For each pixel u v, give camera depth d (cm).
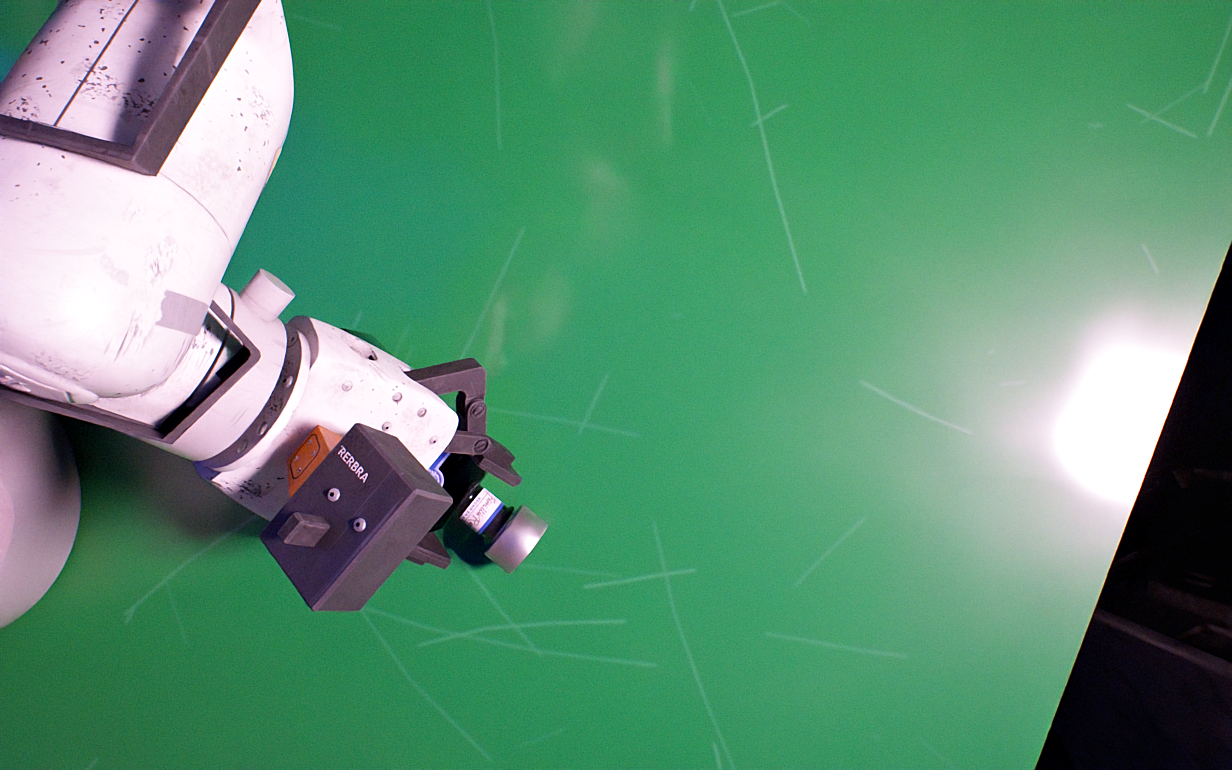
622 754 50.1
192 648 50.5
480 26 51.9
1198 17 51.7
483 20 51.9
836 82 51.6
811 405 50.9
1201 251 51.1
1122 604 93.5
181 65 19.7
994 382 50.9
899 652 50.3
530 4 51.9
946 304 51.1
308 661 50.4
